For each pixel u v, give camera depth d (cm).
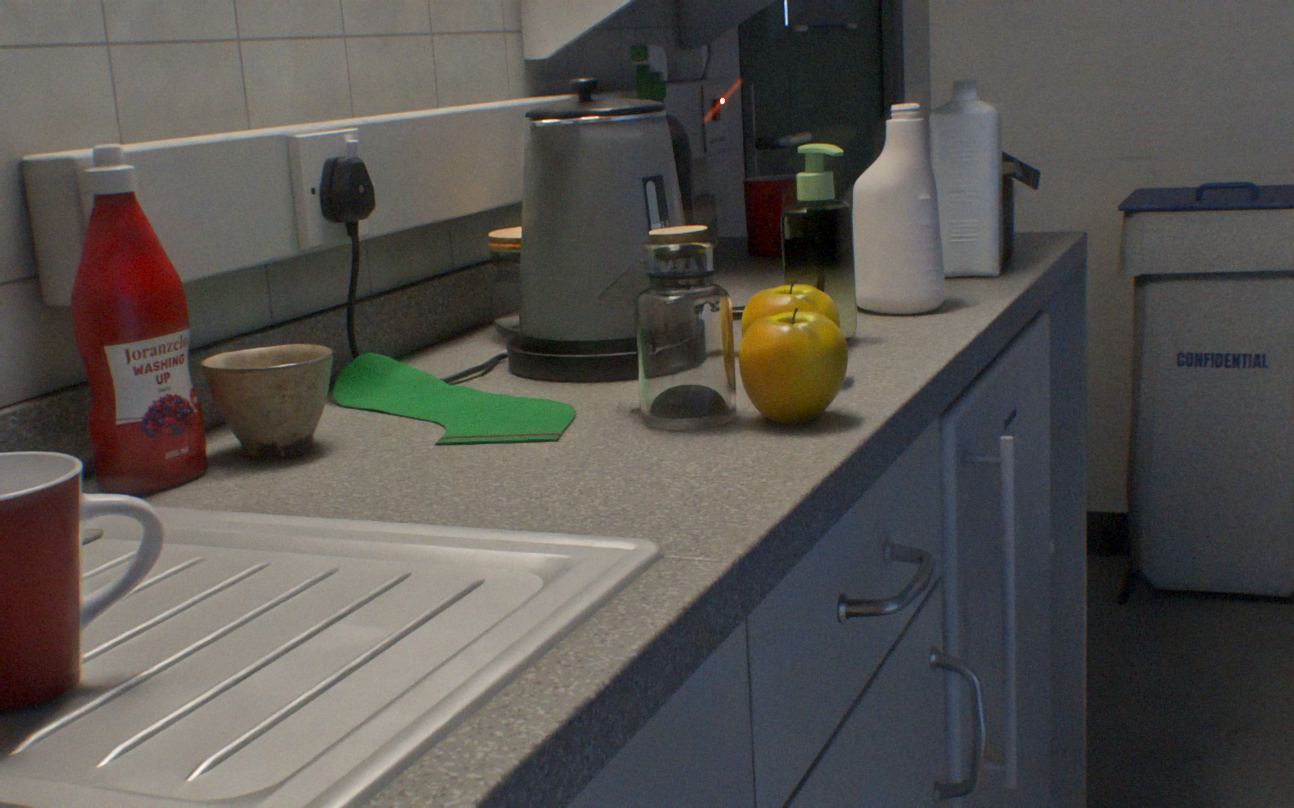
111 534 95.1
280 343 129.1
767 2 203.6
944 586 141.4
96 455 102.2
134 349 100.7
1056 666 216.3
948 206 169.1
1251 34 319.1
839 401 116.7
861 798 116.2
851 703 112.7
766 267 188.7
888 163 148.2
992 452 155.1
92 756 64.2
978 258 169.6
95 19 109.7
